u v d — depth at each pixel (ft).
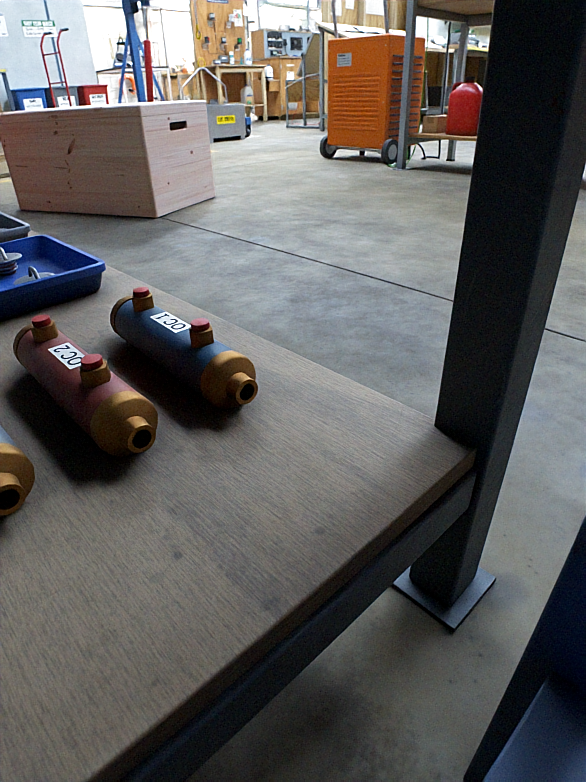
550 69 0.758
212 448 1.204
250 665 0.798
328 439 1.222
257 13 24.414
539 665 0.785
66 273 2.001
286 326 3.355
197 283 4.145
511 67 0.798
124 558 0.925
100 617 0.819
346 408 1.336
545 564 1.653
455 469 1.127
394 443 1.202
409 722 1.247
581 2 0.690
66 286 2.041
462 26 9.111
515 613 1.502
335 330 3.281
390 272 4.255
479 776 1.058
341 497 1.050
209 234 5.534
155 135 5.956
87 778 0.616
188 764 0.750
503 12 0.771
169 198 6.456
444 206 6.515
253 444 1.213
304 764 1.172
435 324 3.324
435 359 2.907
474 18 8.924
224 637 0.785
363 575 0.958
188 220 6.171
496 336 1.026
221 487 1.086
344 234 5.371
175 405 1.371
